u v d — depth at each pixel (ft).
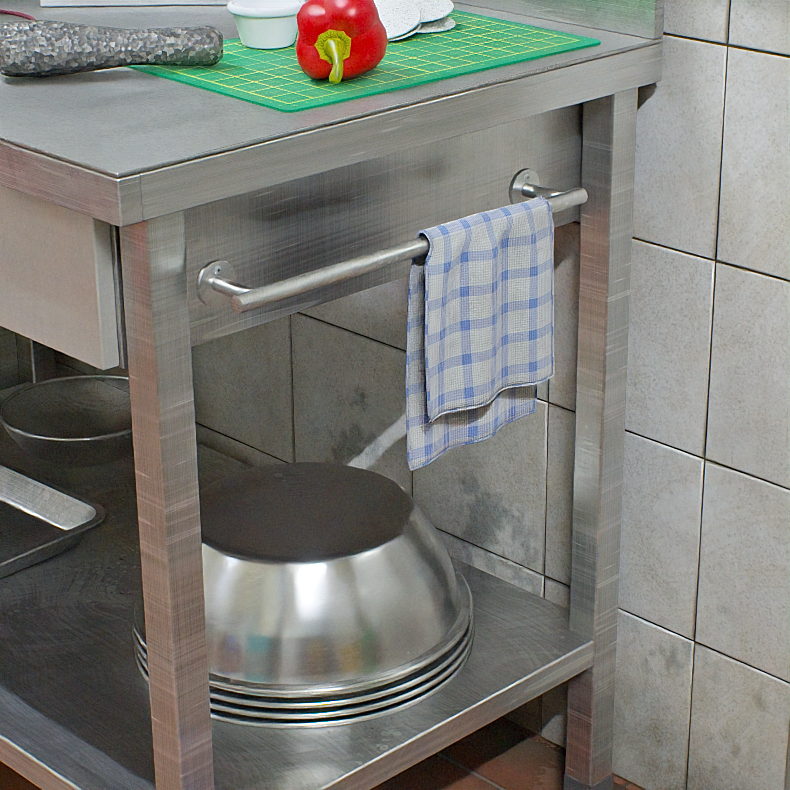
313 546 6.031
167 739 5.223
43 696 6.151
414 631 6.069
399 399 7.162
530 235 5.266
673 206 5.982
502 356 5.367
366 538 6.078
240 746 5.875
